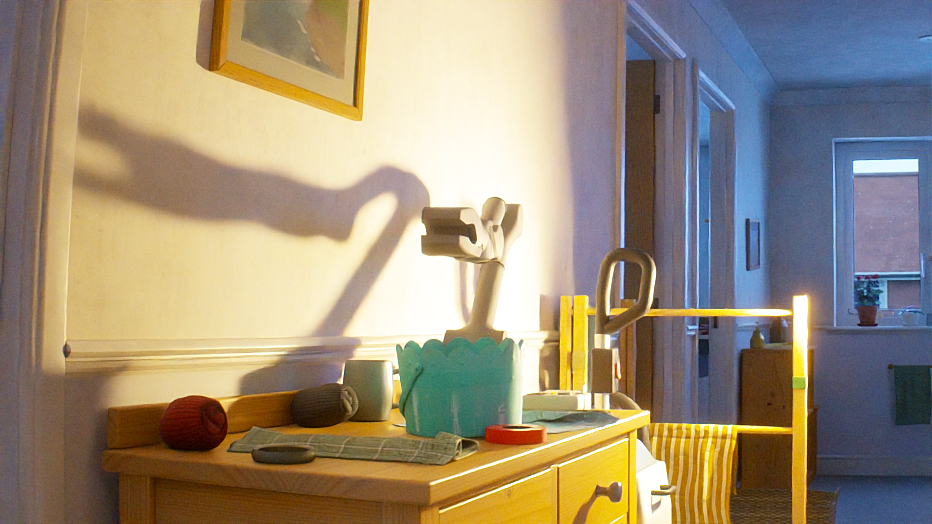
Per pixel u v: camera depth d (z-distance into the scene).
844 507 5.377
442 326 2.201
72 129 1.175
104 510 1.218
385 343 1.914
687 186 4.400
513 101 2.616
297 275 1.681
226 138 1.504
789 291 6.705
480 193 2.411
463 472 1.183
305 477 1.129
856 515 5.150
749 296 5.954
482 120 2.430
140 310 1.311
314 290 1.729
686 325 4.330
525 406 1.845
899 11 4.972
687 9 4.559
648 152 4.359
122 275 1.280
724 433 2.599
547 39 2.860
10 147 1.131
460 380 1.479
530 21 2.738
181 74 1.404
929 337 6.482
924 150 6.797
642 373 4.261
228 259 1.503
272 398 1.533
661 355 4.294
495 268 2.040
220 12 1.469
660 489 2.393
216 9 1.471
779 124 6.839
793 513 2.534
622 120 3.486
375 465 1.198
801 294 6.686
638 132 4.376
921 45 5.600
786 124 6.829
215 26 1.468
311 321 1.716
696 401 4.485
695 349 4.507
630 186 4.357
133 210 1.304
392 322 1.990
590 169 3.206
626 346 3.281
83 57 1.216
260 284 1.580
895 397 6.486
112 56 1.267
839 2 4.846
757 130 6.353
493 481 1.265
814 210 6.728
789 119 6.828
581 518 1.647
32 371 1.104
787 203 6.771
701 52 4.823
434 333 2.163
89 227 1.224
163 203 1.364
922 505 5.381
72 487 1.168
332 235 1.790
